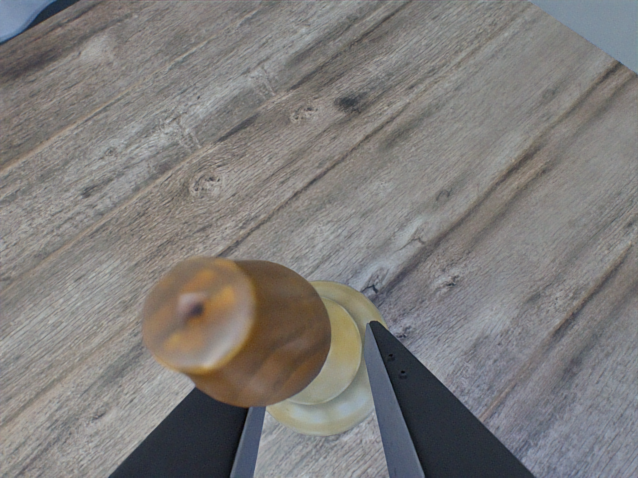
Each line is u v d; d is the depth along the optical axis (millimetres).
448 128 343
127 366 276
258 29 384
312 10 392
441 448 67
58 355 278
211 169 330
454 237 308
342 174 328
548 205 317
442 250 304
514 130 342
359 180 326
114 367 275
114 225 313
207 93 357
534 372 273
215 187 324
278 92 357
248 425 73
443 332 283
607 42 467
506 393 268
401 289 294
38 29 385
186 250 305
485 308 289
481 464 63
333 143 338
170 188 324
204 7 394
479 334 282
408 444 70
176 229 311
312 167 330
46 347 280
